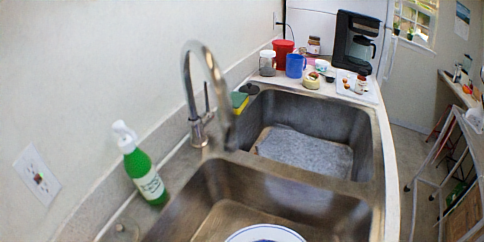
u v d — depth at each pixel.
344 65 0.961
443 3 0.925
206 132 0.581
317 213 0.469
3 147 0.083
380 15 0.864
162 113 0.481
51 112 0.193
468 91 0.893
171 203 0.395
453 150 1.351
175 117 0.504
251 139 0.774
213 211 0.564
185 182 0.438
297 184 0.442
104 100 0.307
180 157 0.500
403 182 1.367
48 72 0.170
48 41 0.150
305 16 1.096
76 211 0.236
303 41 1.203
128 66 0.343
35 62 0.137
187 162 0.487
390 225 0.310
